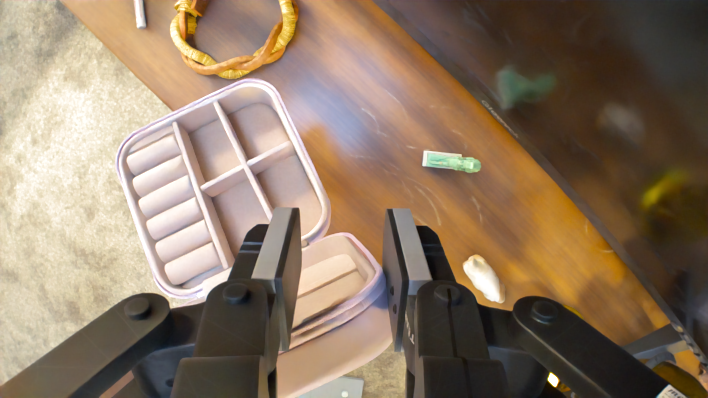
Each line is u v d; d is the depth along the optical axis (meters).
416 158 0.418
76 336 0.061
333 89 0.409
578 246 0.432
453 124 0.414
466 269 0.405
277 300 0.084
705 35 0.102
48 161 1.009
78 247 1.043
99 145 1.004
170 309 0.071
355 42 0.402
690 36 0.107
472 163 0.319
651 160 0.188
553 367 0.063
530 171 0.420
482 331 0.067
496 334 0.073
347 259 0.172
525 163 0.419
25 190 1.021
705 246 0.200
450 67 0.328
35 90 0.981
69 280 1.057
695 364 0.458
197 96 0.409
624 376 0.056
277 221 0.105
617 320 0.446
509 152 0.418
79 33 0.962
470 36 0.248
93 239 1.040
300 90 0.409
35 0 0.945
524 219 0.427
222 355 0.061
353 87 0.408
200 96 0.409
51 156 1.007
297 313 0.139
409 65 0.405
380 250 0.431
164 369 0.069
